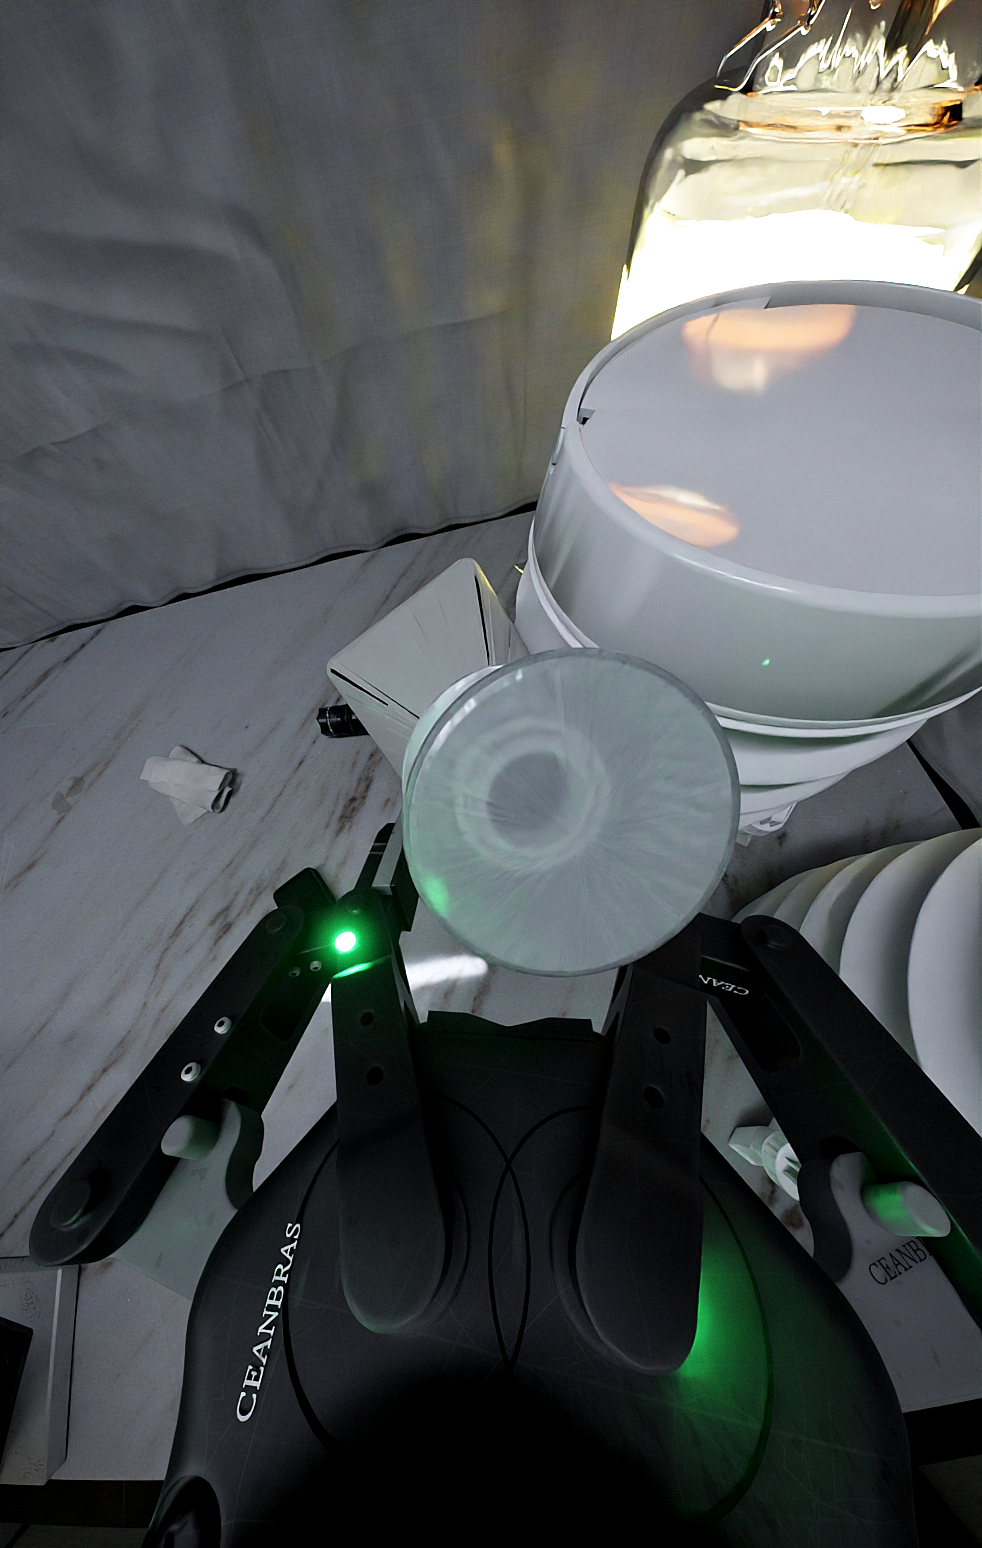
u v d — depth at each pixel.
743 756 0.133
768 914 0.246
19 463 0.353
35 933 0.377
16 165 0.219
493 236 0.283
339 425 0.375
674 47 0.220
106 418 0.345
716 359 0.117
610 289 0.322
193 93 0.210
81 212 0.241
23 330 0.285
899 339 0.110
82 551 0.445
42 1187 0.299
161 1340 0.257
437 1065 0.058
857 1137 0.050
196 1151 0.053
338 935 0.078
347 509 0.453
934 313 0.117
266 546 0.478
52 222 0.242
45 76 0.195
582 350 0.360
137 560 0.466
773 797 0.159
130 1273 0.273
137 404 0.341
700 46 0.221
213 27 0.192
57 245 0.251
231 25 0.194
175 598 0.728
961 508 0.087
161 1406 0.245
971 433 0.094
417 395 0.369
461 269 0.296
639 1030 0.054
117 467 0.378
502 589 0.450
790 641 0.089
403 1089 0.051
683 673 0.109
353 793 0.384
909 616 0.078
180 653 0.483
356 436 0.391
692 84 0.234
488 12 0.202
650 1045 0.053
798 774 0.134
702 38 0.218
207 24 0.190
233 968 0.074
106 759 0.440
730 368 0.115
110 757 0.440
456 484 0.453
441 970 0.318
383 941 0.076
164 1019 0.333
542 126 0.245
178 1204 0.051
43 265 0.260
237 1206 0.051
